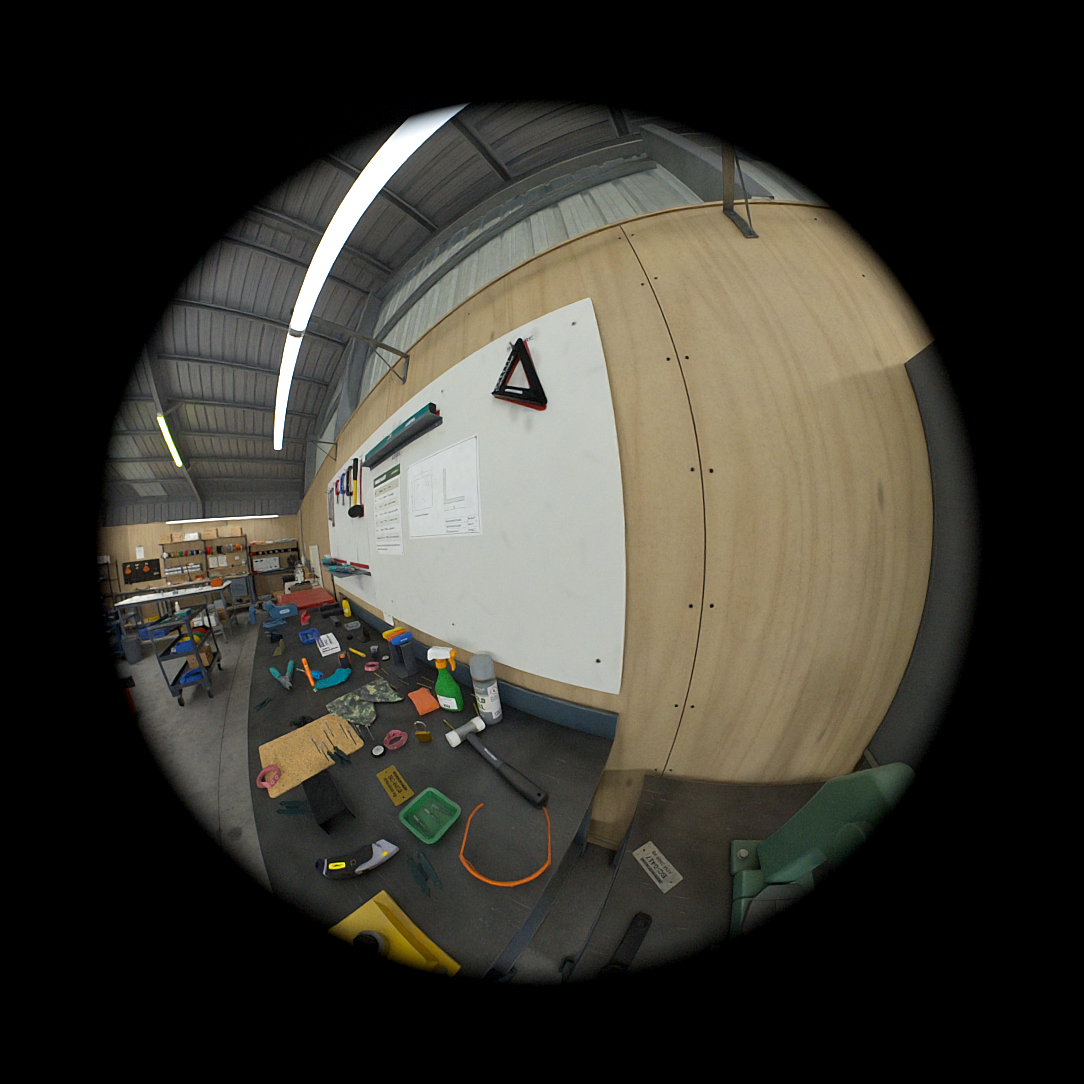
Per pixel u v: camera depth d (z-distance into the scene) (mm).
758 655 299
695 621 366
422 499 685
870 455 153
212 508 2424
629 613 432
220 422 1491
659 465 380
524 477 484
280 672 549
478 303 564
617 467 385
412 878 108
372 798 241
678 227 219
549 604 481
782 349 212
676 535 377
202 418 1147
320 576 2201
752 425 281
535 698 554
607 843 484
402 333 1316
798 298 150
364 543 1023
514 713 573
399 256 1132
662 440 371
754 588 307
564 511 445
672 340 327
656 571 400
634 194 342
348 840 132
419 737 436
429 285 1088
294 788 177
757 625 303
